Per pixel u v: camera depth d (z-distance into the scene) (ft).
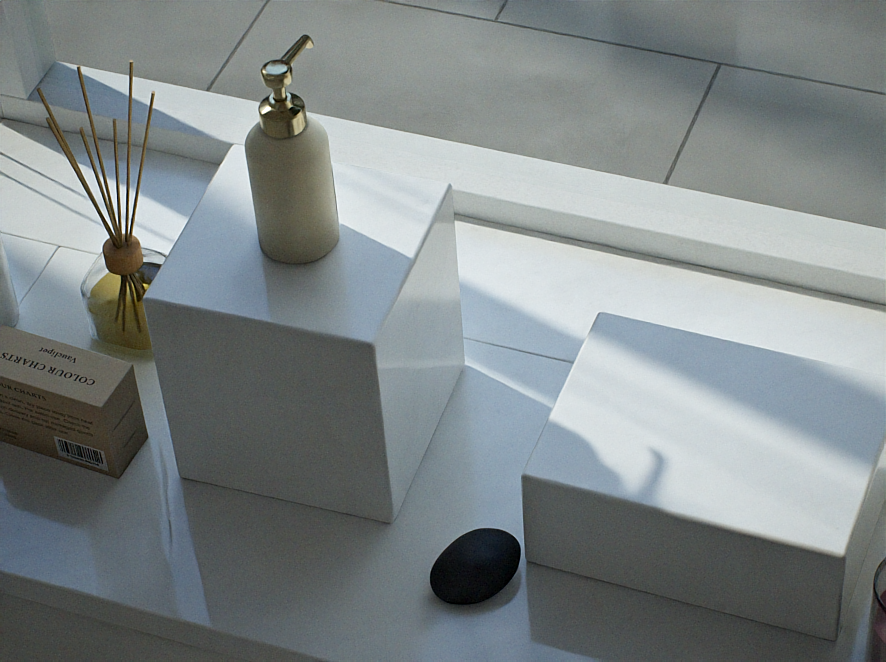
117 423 5.992
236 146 5.975
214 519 5.972
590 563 5.719
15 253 6.710
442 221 5.812
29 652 6.168
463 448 6.091
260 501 6.005
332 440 5.753
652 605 5.701
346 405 5.640
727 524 5.442
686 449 5.609
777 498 5.487
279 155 5.425
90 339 6.450
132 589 5.828
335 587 5.796
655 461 5.589
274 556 5.876
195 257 5.696
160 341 5.695
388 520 5.910
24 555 5.925
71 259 6.679
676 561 5.590
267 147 5.431
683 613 5.678
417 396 5.899
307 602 5.768
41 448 6.138
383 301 5.553
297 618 5.735
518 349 6.330
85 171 6.941
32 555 5.923
